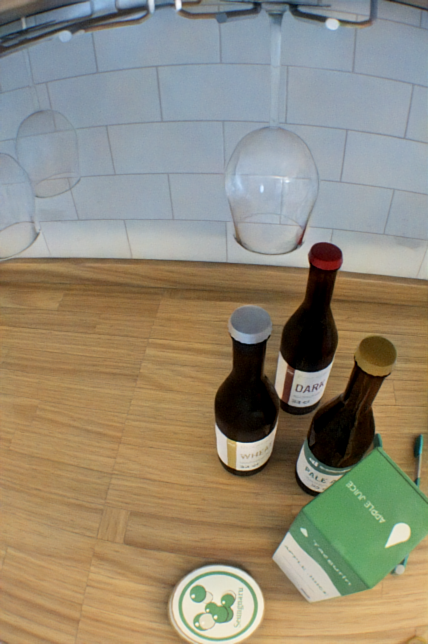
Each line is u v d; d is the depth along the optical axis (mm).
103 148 481
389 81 364
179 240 586
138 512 408
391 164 445
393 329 568
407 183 460
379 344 262
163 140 467
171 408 498
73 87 414
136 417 490
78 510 407
